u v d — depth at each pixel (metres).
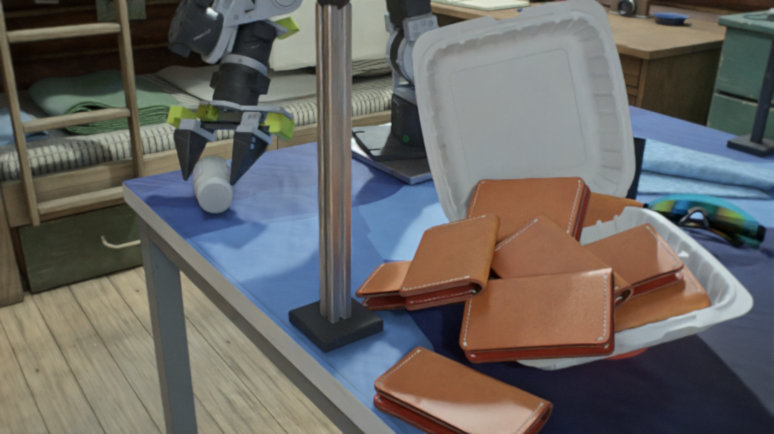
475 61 0.722
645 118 1.235
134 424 1.788
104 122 2.407
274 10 0.850
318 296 0.675
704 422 0.522
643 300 0.587
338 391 0.564
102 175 2.317
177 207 0.853
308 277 0.707
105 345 2.093
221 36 0.842
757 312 0.663
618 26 2.157
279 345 0.636
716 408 0.537
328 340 0.589
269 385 1.944
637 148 0.859
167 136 2.463
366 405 0.534
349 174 0.567
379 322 0.616
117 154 2.375
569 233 0.626
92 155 2.330
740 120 1.813
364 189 0.916
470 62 0.722
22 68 3.014
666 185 0.939
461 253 0.604
